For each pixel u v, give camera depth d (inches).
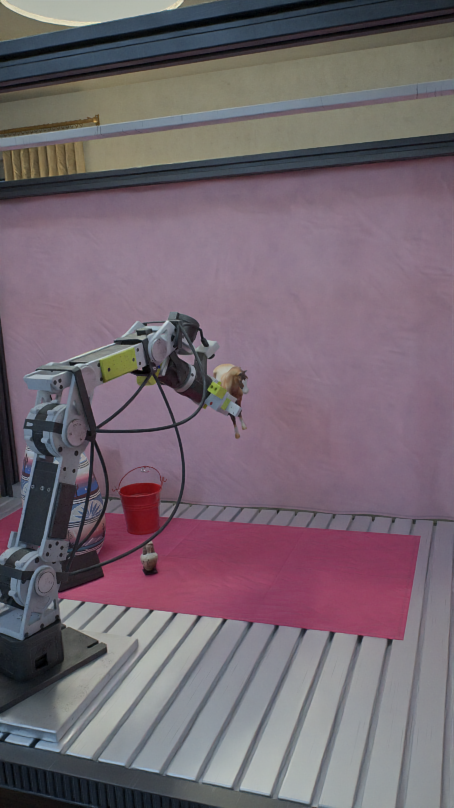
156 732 36.90
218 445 70.23
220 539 62.59
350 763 33.86
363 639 44.88
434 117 129.43
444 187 58.81
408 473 64.44
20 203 72.12
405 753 35.02
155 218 67.84
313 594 51.27
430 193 59.22
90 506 57.90
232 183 64.41
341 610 48.70
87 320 72.49
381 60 130.20
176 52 26.49
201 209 65.73
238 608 49.77
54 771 34.59
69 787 34.54
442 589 51.05
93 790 34.06
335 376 64.90
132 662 43.68
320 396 65.85
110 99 148.01
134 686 41.11
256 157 61.28
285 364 66.67
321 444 66.77
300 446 67.85
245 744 35.61
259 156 61.18
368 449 65.67
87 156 152.30
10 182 69.70
